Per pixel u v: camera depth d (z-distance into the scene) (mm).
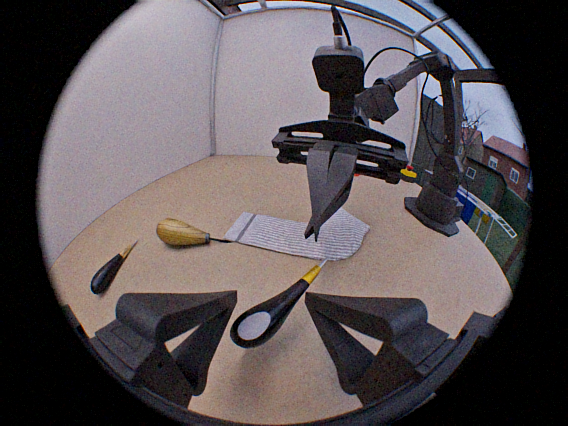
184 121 499
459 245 172
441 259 155
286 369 67
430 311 86
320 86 118
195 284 134
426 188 278
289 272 166
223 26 388
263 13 342
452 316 60
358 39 373
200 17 230
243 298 130
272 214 277
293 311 121
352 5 412
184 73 380
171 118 421
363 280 151
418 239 211
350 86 105
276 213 281
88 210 146
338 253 189
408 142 587
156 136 376
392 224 259
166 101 363
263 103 631
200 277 144
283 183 421
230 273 157
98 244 121
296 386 51
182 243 172
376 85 172
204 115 621
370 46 379
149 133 340
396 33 267
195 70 430
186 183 395
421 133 1068
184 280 135
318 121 140
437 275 129
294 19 361
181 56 311
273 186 397
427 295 108
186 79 408
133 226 194
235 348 81
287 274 163
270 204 310
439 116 893
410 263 164
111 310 53
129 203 264
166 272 137
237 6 650
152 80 255
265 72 549
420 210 295
